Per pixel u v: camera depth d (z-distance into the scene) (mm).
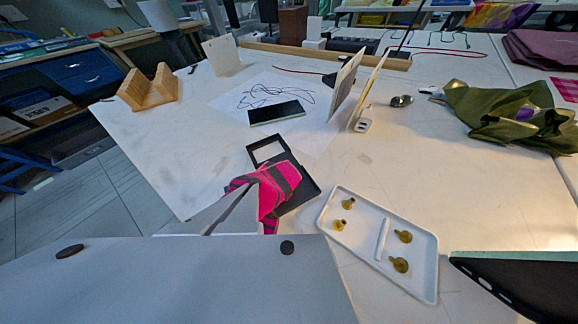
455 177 221
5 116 1148
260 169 235
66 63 1072
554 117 218
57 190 1180
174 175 264
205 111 397
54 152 1367
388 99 368
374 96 381
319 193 215
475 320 132
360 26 2466
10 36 1137
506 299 139
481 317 133
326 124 323
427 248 165
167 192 242
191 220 86
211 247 54
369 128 305
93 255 51
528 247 162
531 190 201
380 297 146
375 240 174
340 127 313
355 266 163
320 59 583
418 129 292
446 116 311
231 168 265
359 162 252
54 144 1525
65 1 1250
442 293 145
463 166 232
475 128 275
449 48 555
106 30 1412
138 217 983
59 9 1244
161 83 402
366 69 491
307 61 580
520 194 199
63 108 1342
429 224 184
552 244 162
